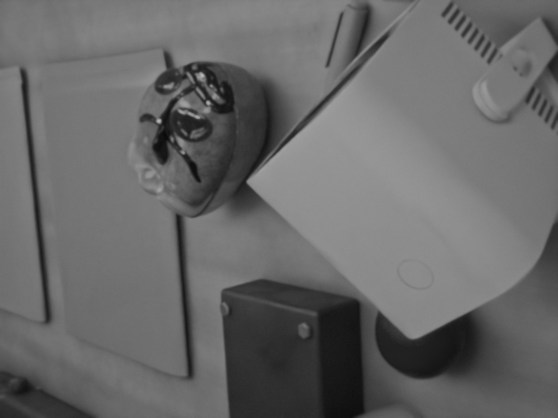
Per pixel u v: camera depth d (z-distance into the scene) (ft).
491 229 1.147
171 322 2.508
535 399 1.633
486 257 1.152
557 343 1.578
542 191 1.241
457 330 1.646
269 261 2.186
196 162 1.966
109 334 2.797
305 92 1.990
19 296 3.312
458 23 1.341
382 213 1.182
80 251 2.865
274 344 1.985
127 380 2.855
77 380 3.146
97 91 2.611
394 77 1.167
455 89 1.240
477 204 1.146
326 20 1.904
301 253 2.086
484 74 1.306
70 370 3.179
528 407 1.648
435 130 1.162
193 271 2.457
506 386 1.680
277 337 1.972
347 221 1.222
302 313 1.892
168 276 2.485
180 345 2.506
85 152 2.736
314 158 1.180
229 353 2.128
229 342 2.121
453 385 1.782
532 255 1.159
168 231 2.457
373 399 1.971
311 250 2.057
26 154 3.123
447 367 1.660
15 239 3.258
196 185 2.011
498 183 1.187
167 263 2.479
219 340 2.409
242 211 2.240
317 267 2.050
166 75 1.979
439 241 1.164
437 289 1.219
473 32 1.354
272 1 2.030
